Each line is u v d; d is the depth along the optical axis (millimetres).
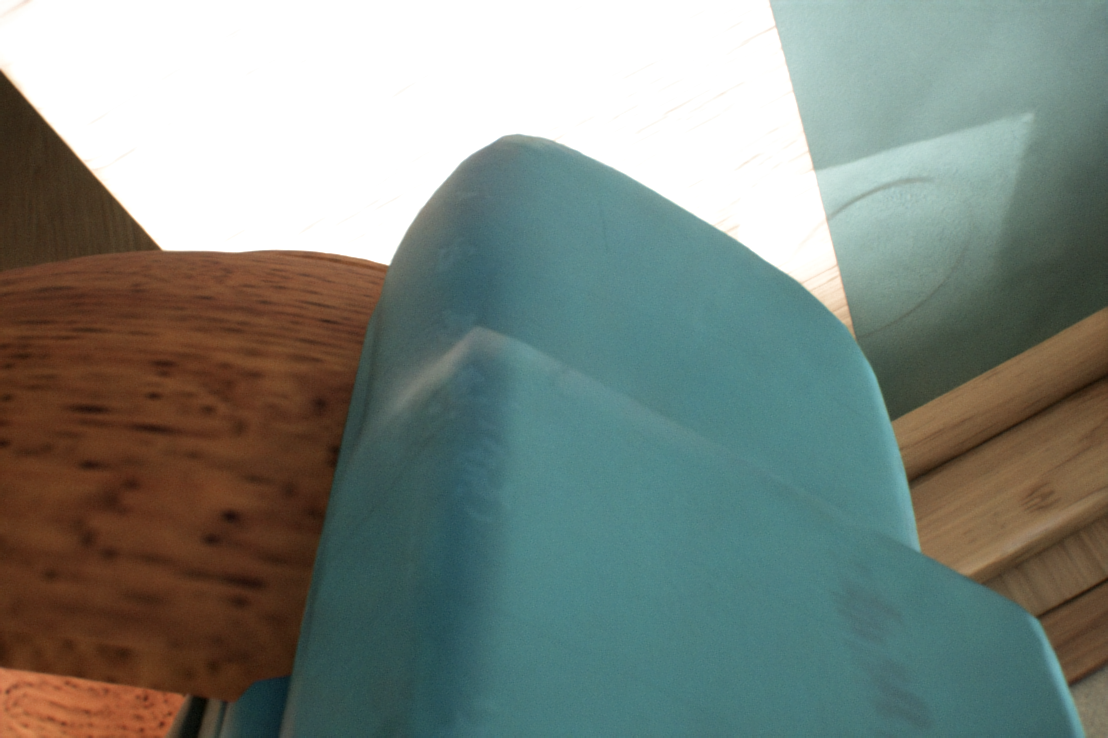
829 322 72
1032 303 384
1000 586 427
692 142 283
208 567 57
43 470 59
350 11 228
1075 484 420
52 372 65
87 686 146
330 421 65
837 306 349
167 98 227
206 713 57
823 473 59
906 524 61
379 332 59
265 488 61
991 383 413
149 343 68
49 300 73
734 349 62
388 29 233
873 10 271
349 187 259
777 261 325
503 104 257
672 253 66
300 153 248
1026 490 425
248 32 223
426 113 252
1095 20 297
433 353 51
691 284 65
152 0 211
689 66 266
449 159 263
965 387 408
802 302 72
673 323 61
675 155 284
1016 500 424
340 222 265
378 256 276
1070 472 423
